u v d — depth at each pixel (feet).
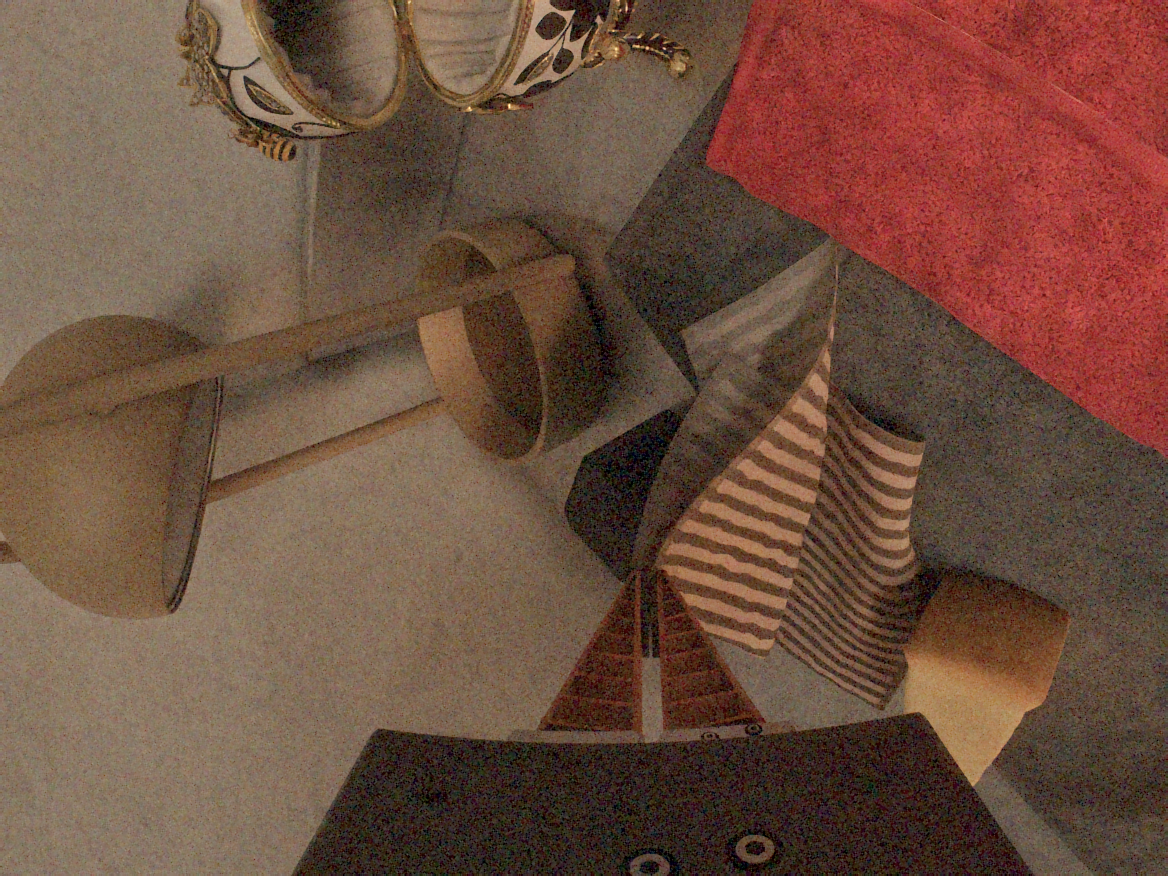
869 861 0.204
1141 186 0.494
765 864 0.206
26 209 0.625
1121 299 0.517
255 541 0.871
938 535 0.694
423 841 0.199
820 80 0.674
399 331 1.366
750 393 0.746
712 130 0.806
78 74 0.613
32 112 0.579
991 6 0.568
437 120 1.110
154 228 0.823
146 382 0.509
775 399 0.743
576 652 0.991
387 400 1.242
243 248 0.986
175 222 0.851
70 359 0.496
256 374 1.123
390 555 0.983
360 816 0.205
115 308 0.823
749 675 0.953
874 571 0.687
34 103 0.577
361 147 1.014
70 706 0.488
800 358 0.769
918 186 0.625
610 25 0.755
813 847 0.216
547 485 1.205
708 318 0.810
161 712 0.572
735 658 0.965
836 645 0.791
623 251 0.936
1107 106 0.520
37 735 0.423
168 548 0.554
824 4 0.655
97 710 0.512
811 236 0.742
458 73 0.726
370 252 1.167
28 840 0.308
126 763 0.482
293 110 0.547
